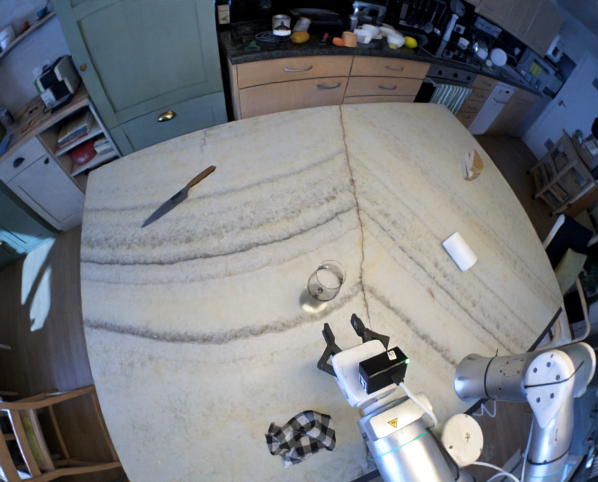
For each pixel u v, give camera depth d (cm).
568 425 16.2
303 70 97.7
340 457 49.9
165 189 77.5
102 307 60.3
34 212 110.3
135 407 50.5
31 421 47.0
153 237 70.3
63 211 123.8
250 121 92.7
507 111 175.7
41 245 134.8
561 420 17.9
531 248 80.4
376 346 41.3
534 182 208.1
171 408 52.0
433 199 83.8
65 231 141.5
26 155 74.0
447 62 108.7
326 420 53.2
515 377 37.5
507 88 140.5
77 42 45.9
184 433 49.6
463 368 58.2
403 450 25.2
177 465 45.3
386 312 66.4
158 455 45.7
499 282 72.5
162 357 57.2
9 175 73.3
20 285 119.8
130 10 48.1
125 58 66.2
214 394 55.0
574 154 122.2
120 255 67.2
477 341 63.7
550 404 21.3
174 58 78.1
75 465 76.4
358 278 69.8
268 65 92.9
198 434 50.0
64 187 109.6
